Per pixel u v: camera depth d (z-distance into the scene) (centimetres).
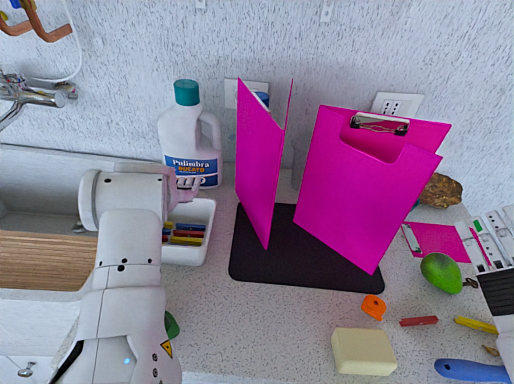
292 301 63.4
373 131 59.0
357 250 68.3
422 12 70.1
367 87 80.8
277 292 64.7
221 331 58.0
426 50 74.8
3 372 96.3
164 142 77.4
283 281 66.2
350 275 68.8
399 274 70.7
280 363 54.8
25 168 102.8
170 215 76.1
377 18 71.0
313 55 76.4
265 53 76.8
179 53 78.5
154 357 34.1
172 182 56.2
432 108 83.7
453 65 76.7
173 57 79.2
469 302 67.2
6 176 105.6
